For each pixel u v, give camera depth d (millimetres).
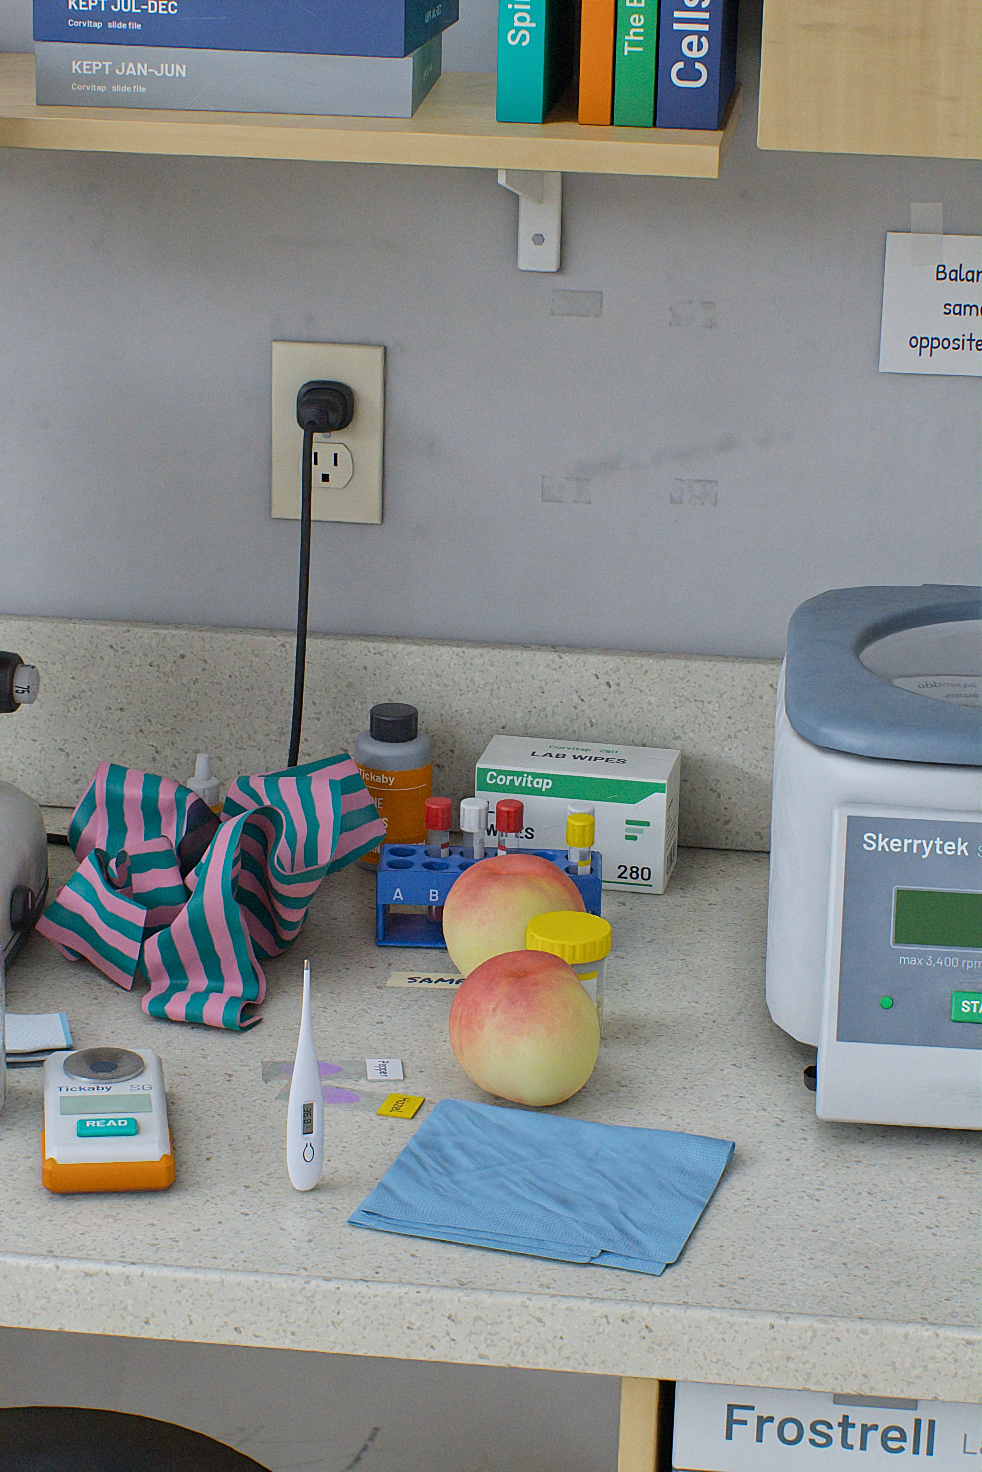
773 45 1800
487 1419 2442
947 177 2139
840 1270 1725
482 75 2124
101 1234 1742
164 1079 1917
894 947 1848
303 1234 1747
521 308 2195
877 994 1844
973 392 2178
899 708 1895
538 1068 1862
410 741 2202
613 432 2213
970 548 2209
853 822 1861
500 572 2250
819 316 2175
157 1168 1775
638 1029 1997
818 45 1798
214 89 1964
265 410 2234
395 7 1934
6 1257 1716
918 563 2216
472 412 2219
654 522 2228
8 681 2109
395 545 2252
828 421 2195
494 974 1880
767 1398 1726
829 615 2056
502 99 1952
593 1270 1719
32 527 2277
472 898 2009
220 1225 1754
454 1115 1860
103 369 2238
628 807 2180
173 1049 1955
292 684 2268
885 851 1857
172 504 2261
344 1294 1697
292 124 1933
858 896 1854
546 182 2155
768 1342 1679
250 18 1949
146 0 1956
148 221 2205
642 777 2174
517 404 2214
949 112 1801
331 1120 1873
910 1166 1837
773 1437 1732
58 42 1971
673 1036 1989
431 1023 1998
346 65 1954
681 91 1942
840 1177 1823
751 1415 1729
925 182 2142
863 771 1872
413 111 1966
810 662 1971
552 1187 1792
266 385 2229
